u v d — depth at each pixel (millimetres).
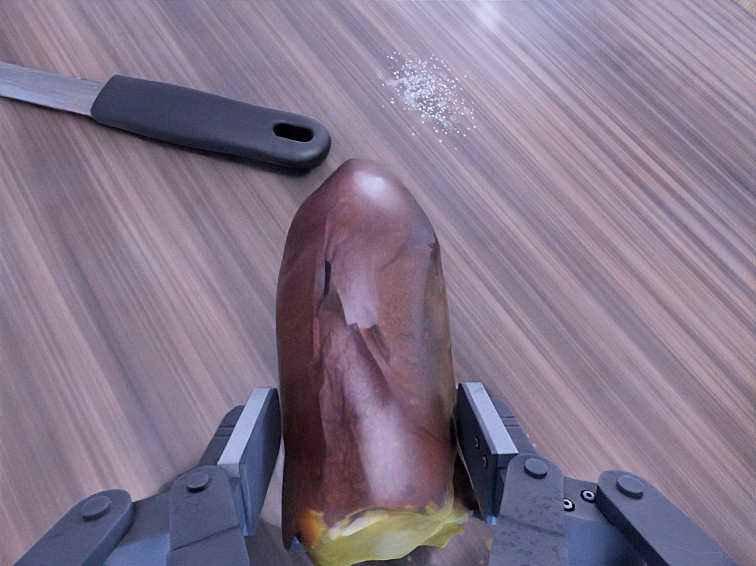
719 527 178
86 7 237
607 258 226
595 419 189
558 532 74
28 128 201
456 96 256
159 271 183
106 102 197
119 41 231
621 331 209
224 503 85
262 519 153
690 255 236
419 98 251
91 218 188
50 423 154
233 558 68
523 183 237
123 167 201
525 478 91
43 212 185
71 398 158
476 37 282
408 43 268
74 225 185
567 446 182
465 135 245
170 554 69
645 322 213
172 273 184
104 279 178
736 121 291
